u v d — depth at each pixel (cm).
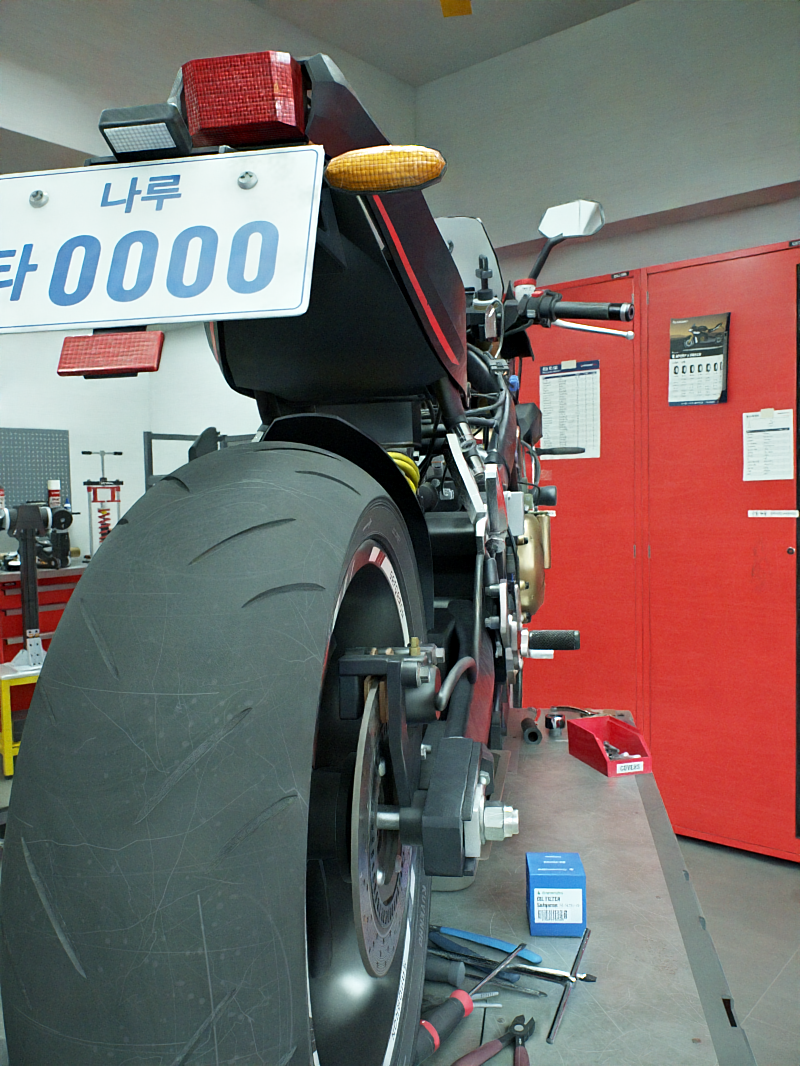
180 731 48.2
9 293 49.9
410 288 85.6
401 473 92.5
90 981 45.6
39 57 274.3
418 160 53.5
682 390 309.2
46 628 466.6
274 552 56.0
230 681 49.9
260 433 110.1
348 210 78.9
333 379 98.7
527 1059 90.3
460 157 398.0
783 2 309.3
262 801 48.2
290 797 49.5
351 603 86.3
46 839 47.8
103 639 52.3
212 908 46.1
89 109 287.4
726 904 273.3
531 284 188.5
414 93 411.4
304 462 66.3
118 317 48.0
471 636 107.2
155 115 50.3
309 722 51.4
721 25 323.0
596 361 329.4
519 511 122.1
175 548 55.2
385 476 95.6
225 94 67.4
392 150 53.8
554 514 344.1
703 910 269.8
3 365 512.1
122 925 45.6
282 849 48.3
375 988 83.7
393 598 86.9
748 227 339.2
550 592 347.0
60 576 472.1
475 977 105.5
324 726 95.6
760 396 292.9
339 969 85.1
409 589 90.9
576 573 339.4
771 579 293.8
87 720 49.2
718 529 304.1
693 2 329.0
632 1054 92.6
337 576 58.2
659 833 151.5
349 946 87.2
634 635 325.7
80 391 548.9
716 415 302.4
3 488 502.3
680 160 335.2
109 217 51.0
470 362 174.7
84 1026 45.8
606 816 159.3
